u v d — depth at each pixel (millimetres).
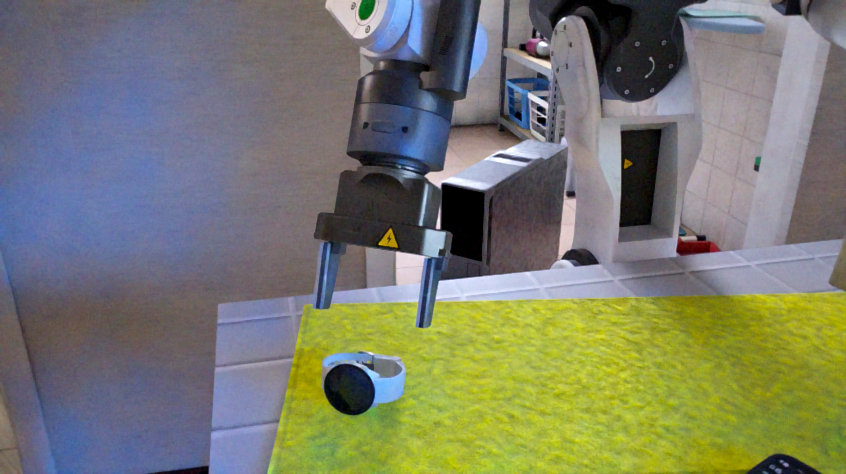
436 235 577
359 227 586
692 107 909
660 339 699
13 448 1606
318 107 1219
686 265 873
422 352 672
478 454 537
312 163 1255
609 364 656
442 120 589
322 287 606
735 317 742
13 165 1154
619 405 597
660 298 781
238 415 585
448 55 561
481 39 630
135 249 1250
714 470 523
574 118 916
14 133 1135
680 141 904
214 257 1286
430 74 567
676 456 537
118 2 1093
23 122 1131
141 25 1112
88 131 1157
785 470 508
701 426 571
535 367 650
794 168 1435
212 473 520
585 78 883
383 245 579
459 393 610
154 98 1158
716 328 720
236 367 652
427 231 572
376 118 574
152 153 1192
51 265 1230
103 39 1108
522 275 842
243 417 582
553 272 850
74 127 1150
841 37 788
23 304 1247
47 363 1299
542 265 2362
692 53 913
